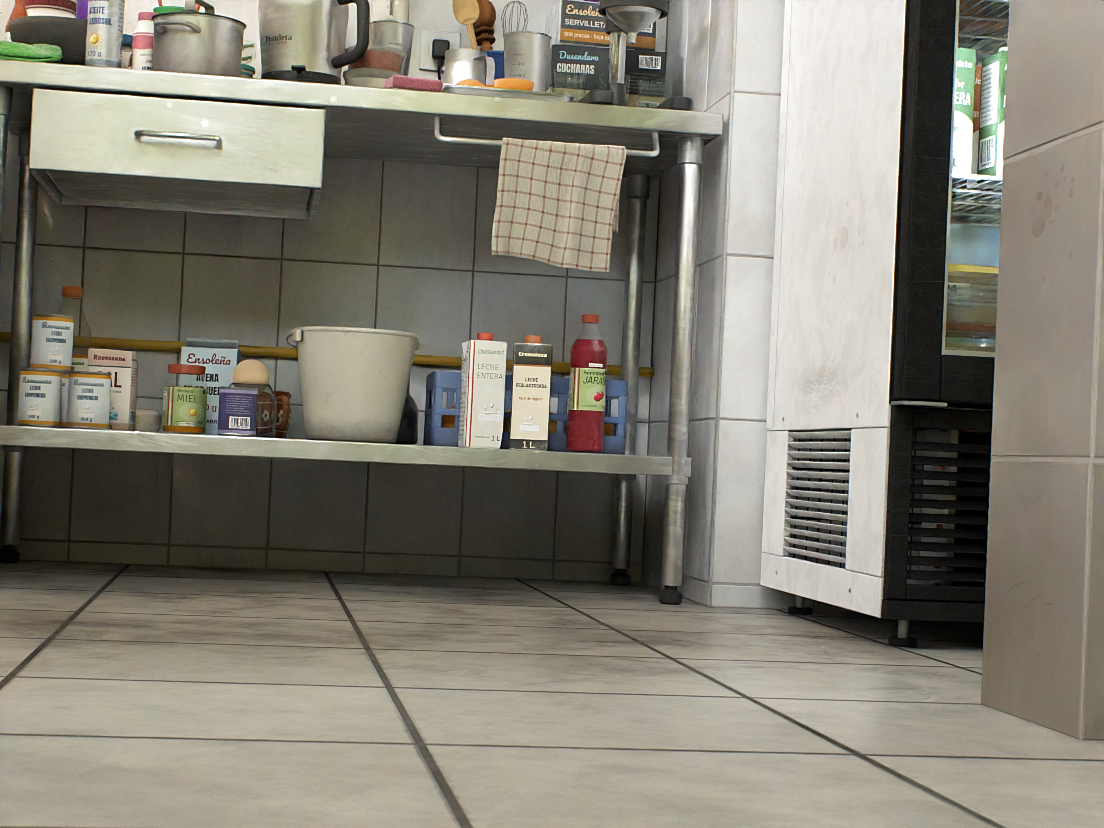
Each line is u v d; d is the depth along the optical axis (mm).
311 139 3392
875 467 2868
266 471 3966
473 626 2874
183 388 3545
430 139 3699
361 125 3576
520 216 3428
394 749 1651
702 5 3781
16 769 1465
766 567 3444
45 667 2118
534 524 4048
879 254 2899
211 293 3955
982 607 2822
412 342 3557
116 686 1984
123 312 3928
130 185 3566
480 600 3397
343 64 3516
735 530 3498
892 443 2809
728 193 3505
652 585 3975
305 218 3865
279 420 3660
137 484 3926
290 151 3386
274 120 3382
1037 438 2036
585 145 3445
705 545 3530
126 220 3932
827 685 2302
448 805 1399
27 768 1472
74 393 3409
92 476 3913
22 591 3129
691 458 3679
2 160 3349
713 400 3525
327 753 1612
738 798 1486
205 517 3946
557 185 3440
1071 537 1939
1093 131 1937
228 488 3954
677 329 3524
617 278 4084
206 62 3406
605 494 4072
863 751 1769
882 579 2822
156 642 2435
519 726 1828
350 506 3991
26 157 3827
